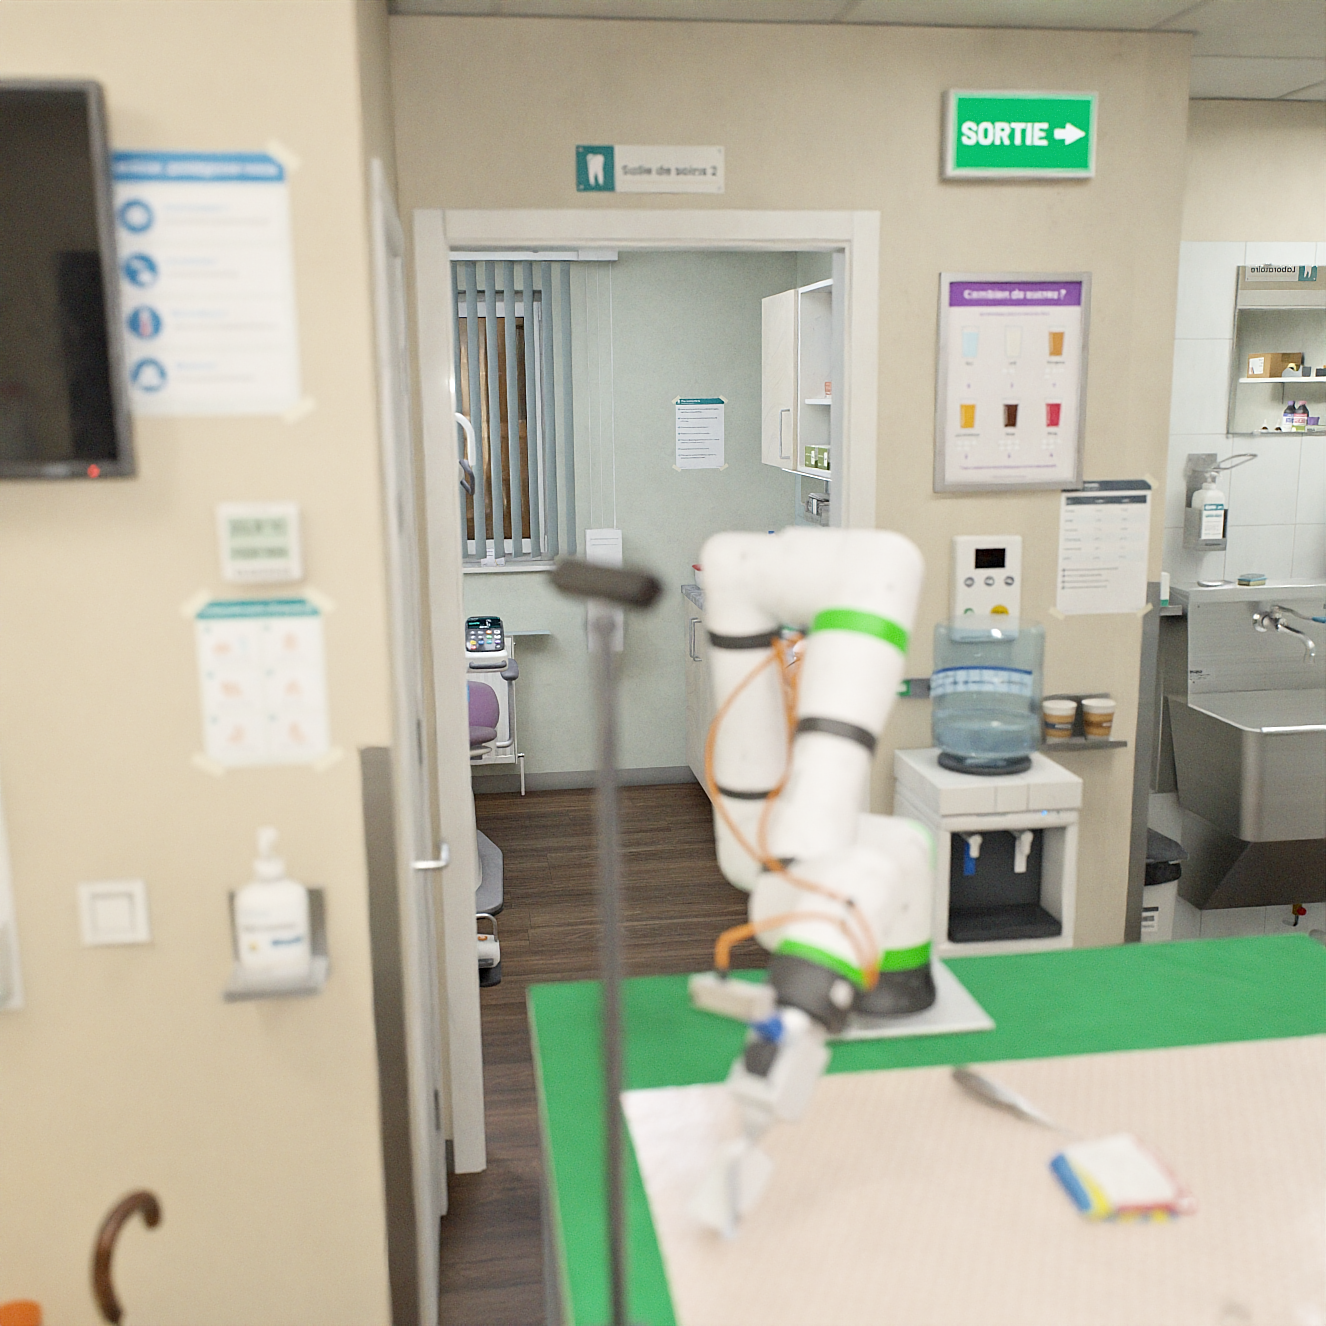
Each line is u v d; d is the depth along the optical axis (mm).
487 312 5729
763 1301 1321
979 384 3015
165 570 1704
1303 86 3501
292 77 1618
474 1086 3159
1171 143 2982
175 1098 1833
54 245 1547
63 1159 1828
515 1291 2774
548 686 6183
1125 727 3226
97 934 1768
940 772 2924
